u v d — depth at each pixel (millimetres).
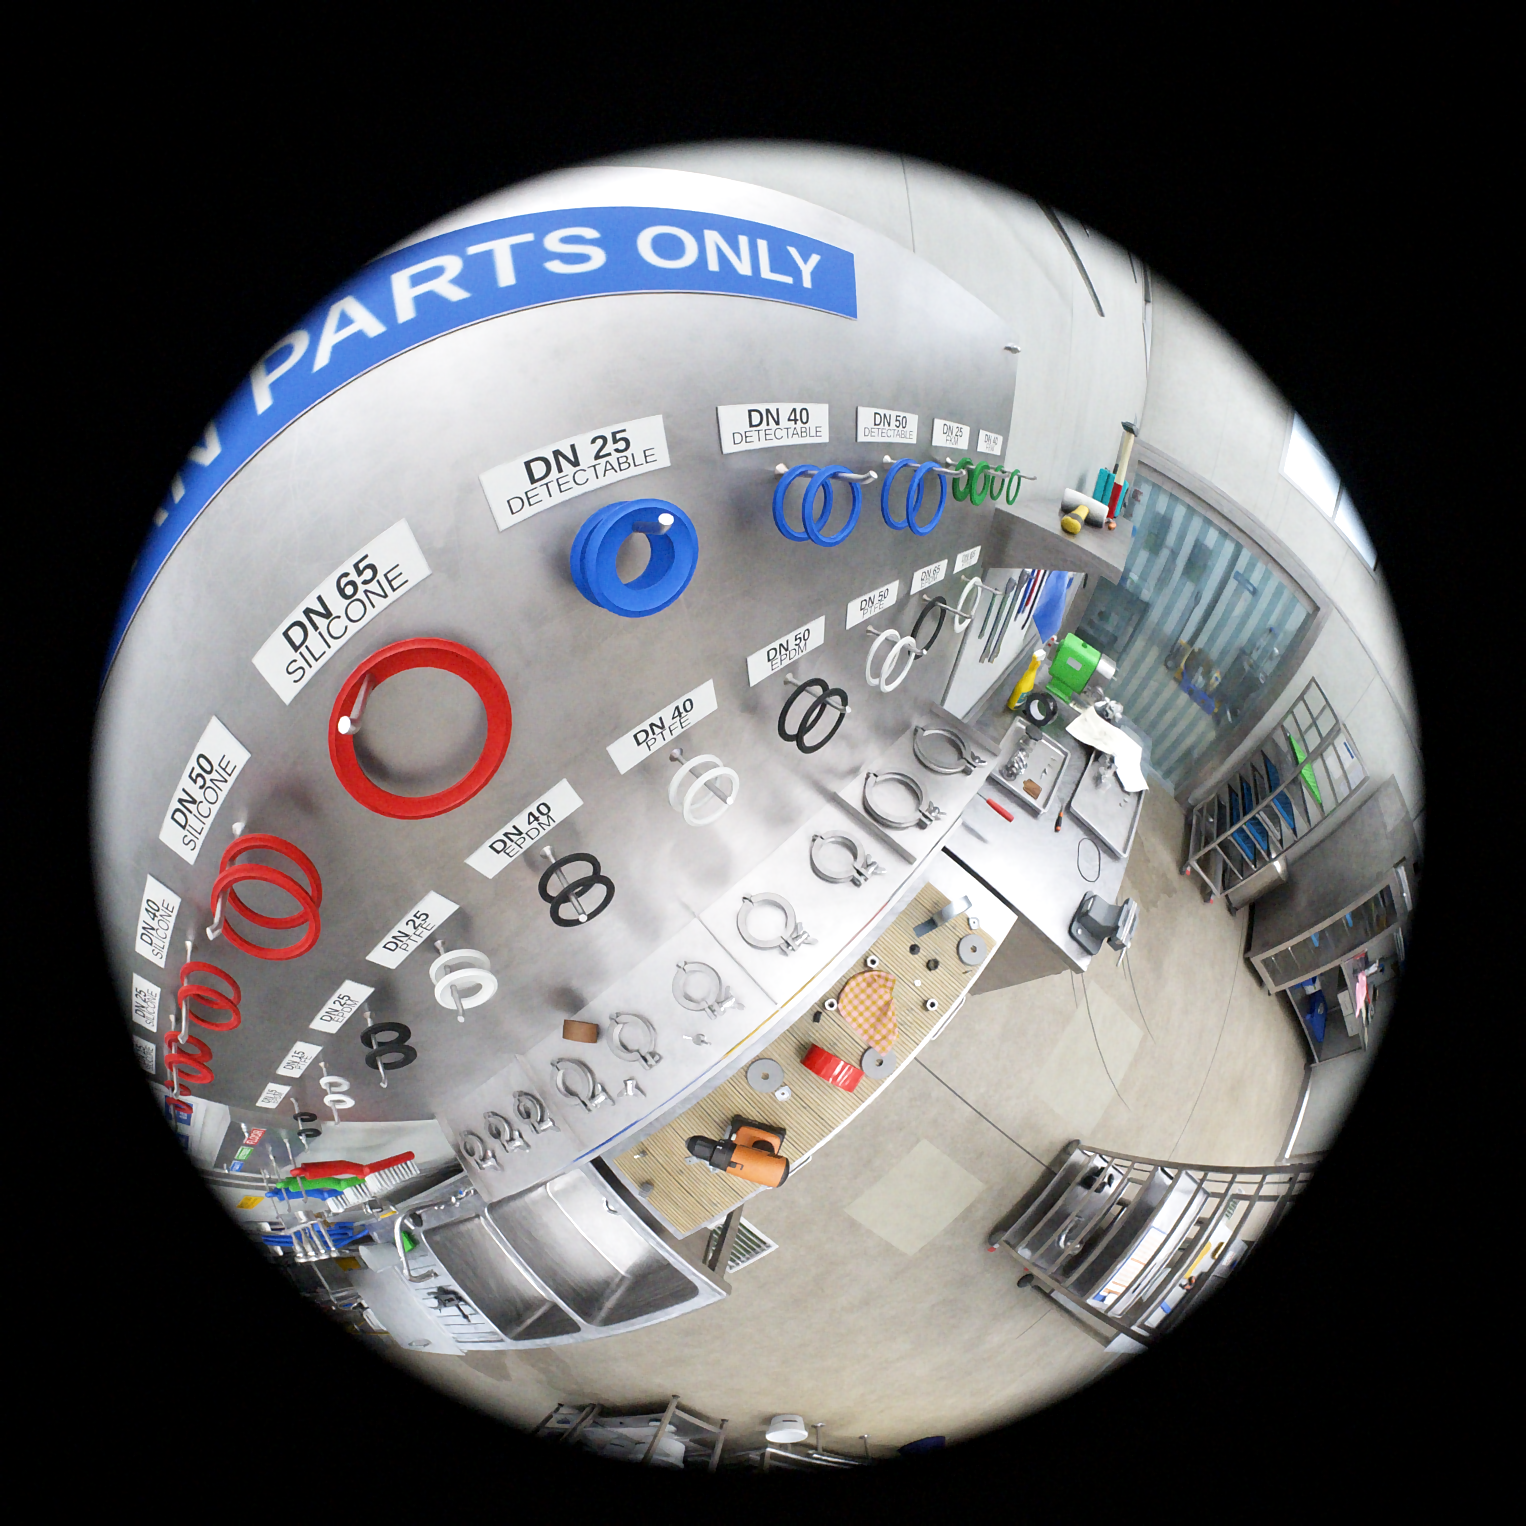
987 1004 1471
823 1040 754
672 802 275
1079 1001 1371
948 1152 1109
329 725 83
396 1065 169
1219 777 1436
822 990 819
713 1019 418
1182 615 2454
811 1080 706
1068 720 1208
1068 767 1089
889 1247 858
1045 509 430
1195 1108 709
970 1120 1179
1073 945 781
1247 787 1119
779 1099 681
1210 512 610
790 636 276
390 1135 281
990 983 1216
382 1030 167
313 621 63
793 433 150
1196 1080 821
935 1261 753
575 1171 779
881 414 165
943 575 377
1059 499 557
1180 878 1573
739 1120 634
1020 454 337
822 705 340
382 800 119
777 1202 1070
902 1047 724
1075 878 881
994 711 1244
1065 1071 1193
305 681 72
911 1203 989
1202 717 2370
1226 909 1335
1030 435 314
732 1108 681
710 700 263
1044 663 1404
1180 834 1739
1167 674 2762
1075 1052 1232
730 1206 540
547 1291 317
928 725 635
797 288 67
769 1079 704
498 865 211
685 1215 525
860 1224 962
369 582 75
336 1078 133
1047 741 1142
